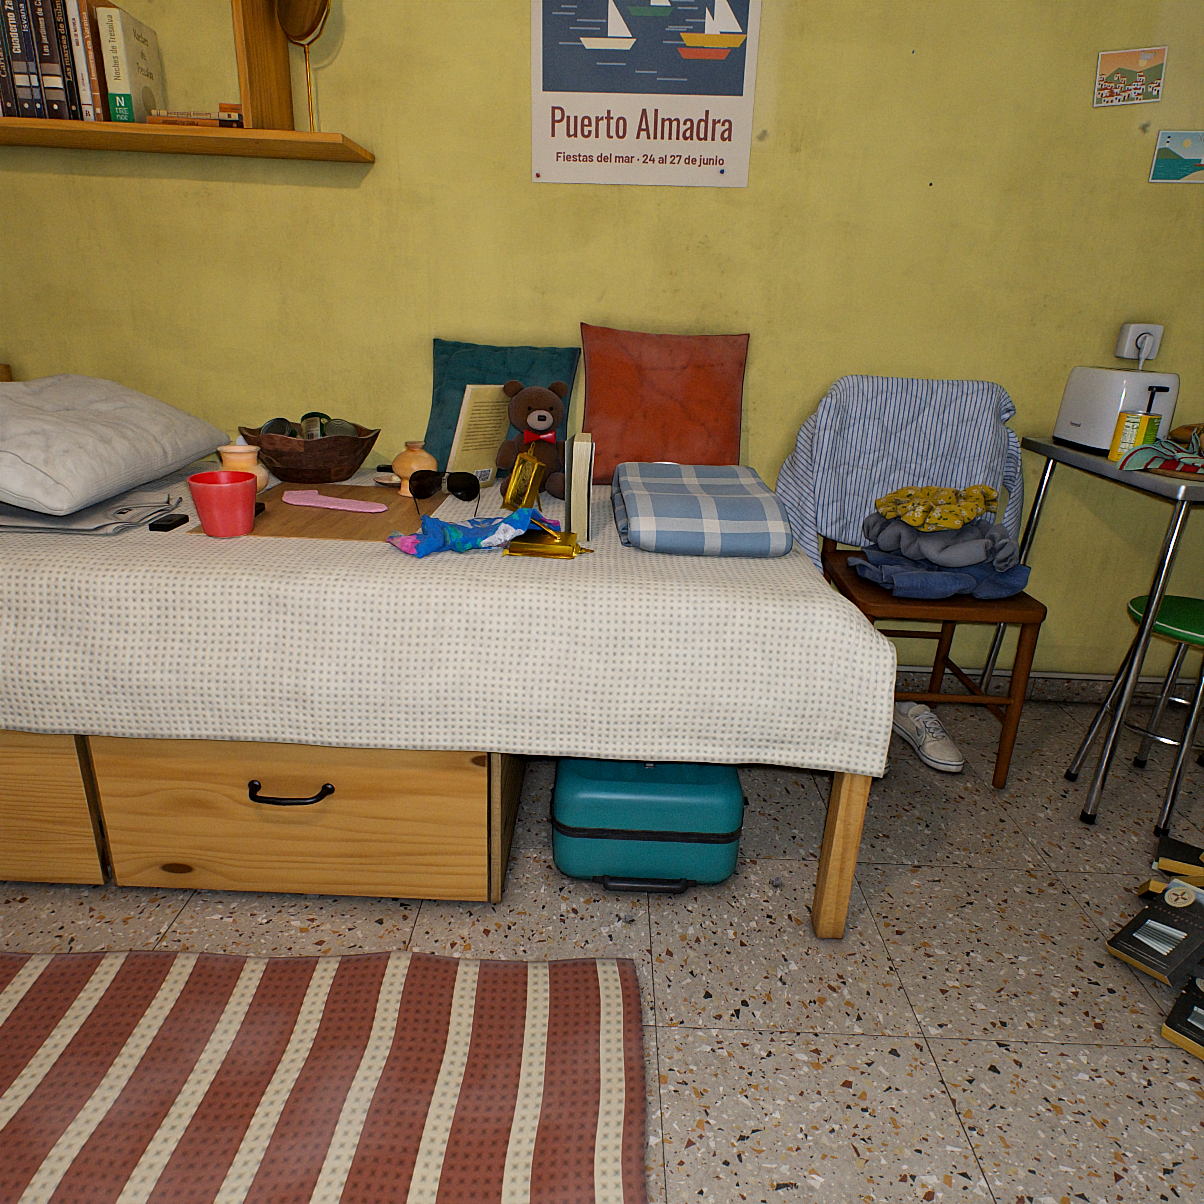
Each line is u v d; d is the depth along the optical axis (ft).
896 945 4.448
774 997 4.070
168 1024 3.734
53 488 4.233
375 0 5.689
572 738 4.031
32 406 4.953
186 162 6.051
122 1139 3.226
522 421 5.486
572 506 4.615
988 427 6.212
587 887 4.781
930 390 6.213
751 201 6.103
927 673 7.394
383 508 5.119
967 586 5.456
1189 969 4.136
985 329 6.399
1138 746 6.731
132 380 6.602
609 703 3.960
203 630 3.946
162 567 3.984
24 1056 3.548
